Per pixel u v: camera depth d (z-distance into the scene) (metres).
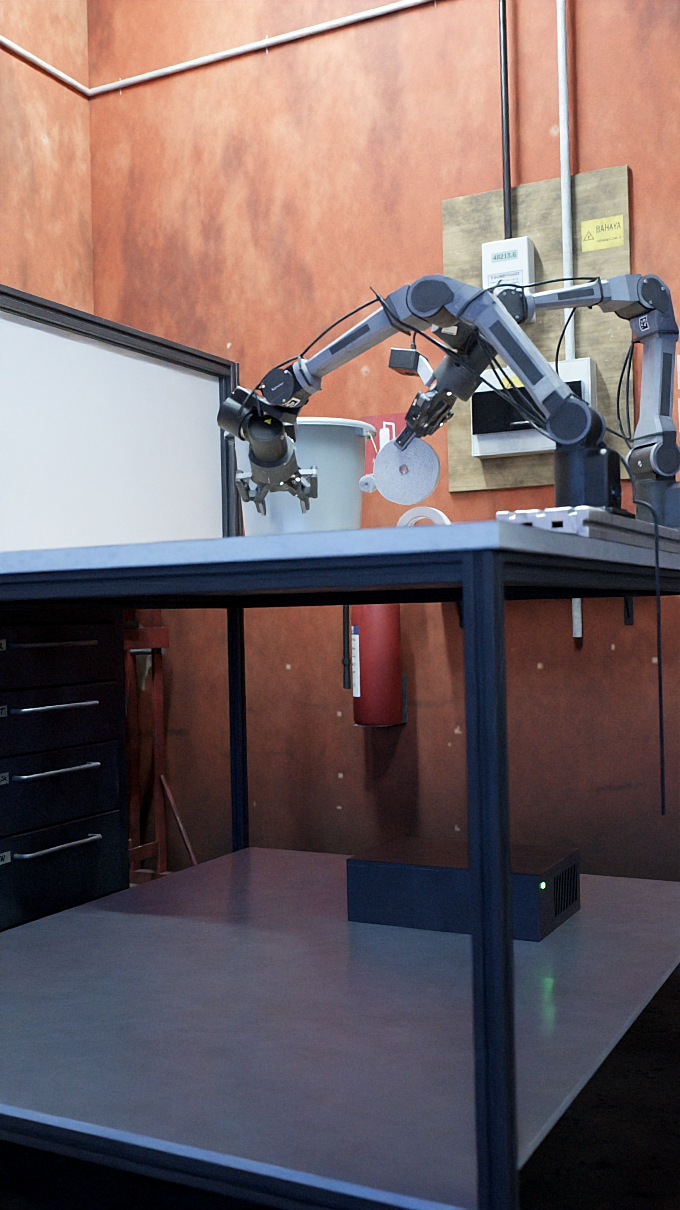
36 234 3.644
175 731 3.744
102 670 2.850
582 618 3.147
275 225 3.570
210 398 3.021
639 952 2.024
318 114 3.502
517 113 3.223
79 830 2.760
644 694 3.074
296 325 3.539
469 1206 1.169
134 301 3.809
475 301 1.666
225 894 2.527
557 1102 1.412
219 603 2.961
